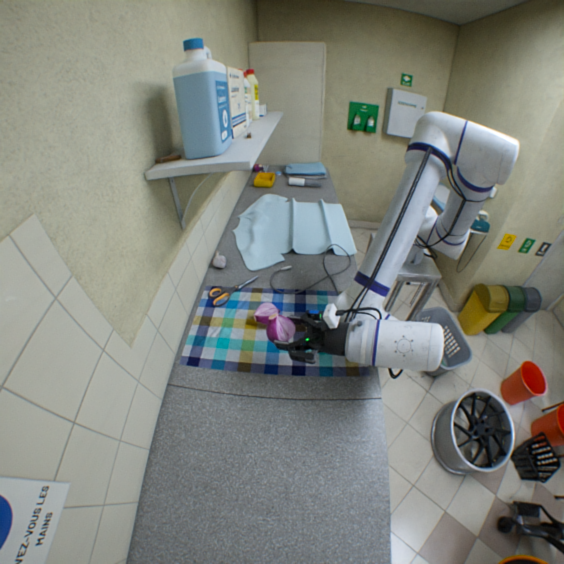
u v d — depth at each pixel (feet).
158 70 1.318
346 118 6.231
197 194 2.632
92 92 0.813
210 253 3.206
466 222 2.193
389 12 3.510
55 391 0.781
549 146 2.361
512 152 1.085
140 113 1.298
